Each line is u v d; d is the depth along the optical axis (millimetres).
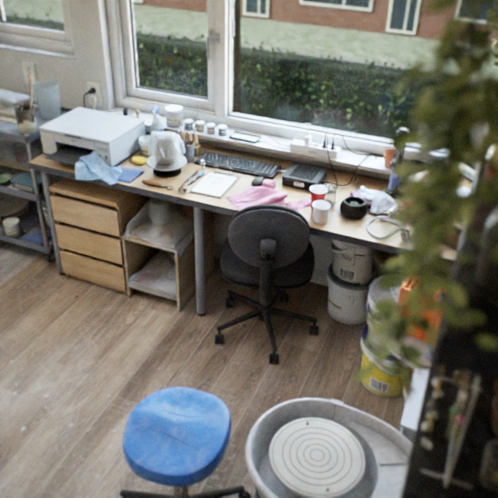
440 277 653
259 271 2797
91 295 3377
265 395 2777
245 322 3213
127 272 3277
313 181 2899
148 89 3468
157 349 3019
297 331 3161
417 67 604
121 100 3521
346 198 2731
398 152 2738
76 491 2333
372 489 1912
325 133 3145
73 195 3145
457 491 965
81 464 2437
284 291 3306
